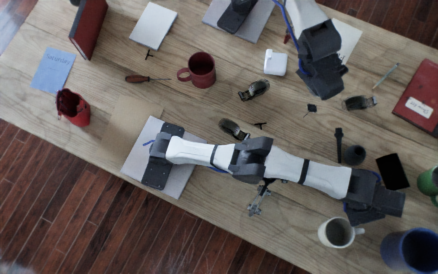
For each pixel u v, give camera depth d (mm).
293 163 892
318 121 1263
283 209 1194
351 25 1347
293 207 1195
